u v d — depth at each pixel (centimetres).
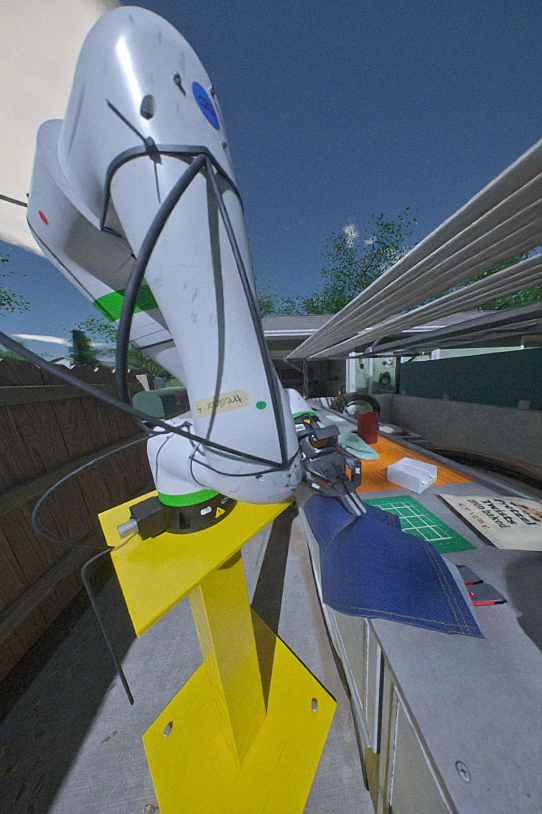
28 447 78.8
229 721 45.0
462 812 11.6
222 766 49.2
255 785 46.7
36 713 59.1
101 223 16.7
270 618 79.8
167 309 16.3
